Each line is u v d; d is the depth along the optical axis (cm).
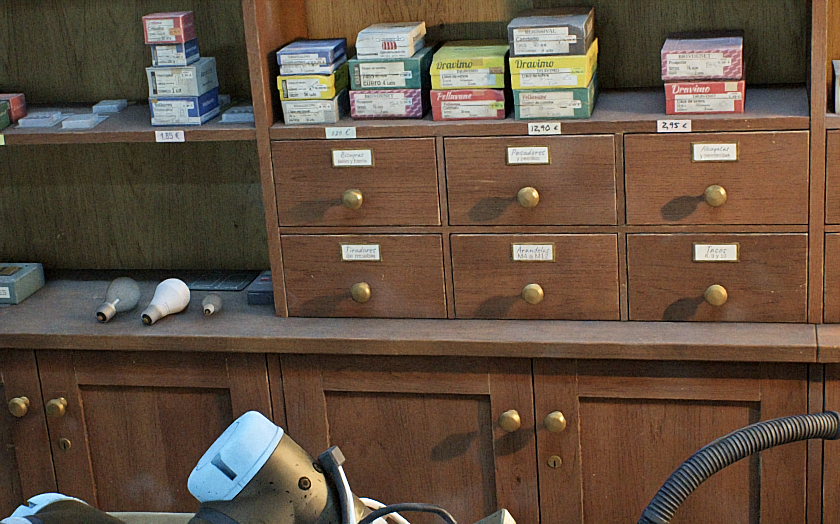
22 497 260.2
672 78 218.3
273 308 247.8
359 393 237.6
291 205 236.0
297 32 247.4
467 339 226.9
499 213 228.2
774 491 225.3
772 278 221.4
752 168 216.7
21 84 269.1
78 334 242.9
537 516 236.3
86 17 261.7
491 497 238.1
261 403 241.6
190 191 268.1
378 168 230.5
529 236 228.3
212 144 264.0
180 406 246.4
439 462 238.2
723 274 222.9
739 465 226.1
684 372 222.5
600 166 222.0
